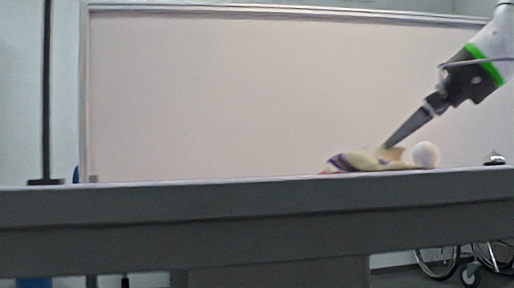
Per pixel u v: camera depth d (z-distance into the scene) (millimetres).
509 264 3313
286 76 1707
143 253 316
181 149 1608
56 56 3336
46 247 302
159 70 1613
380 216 354
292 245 338
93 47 1572
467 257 3952
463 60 825
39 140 3266
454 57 848
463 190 360
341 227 347
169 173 1593
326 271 1836
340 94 1746
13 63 3263
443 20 1834
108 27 1587
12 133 3226
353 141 1742
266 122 1678
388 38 1807
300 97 1712
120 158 1563
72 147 3314
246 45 1685
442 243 363
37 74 3297
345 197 338
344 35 1768
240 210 322
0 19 3263
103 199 303
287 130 1692
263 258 333
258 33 1698
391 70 1798
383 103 1780
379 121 1770
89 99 1556
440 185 356
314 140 1710
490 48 798
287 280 1798
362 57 1777
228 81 1661
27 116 3259
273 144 1677
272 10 1684
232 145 1646
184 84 1627
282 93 1699
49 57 858
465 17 1858
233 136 1649
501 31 696
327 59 1746
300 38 1730
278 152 1678
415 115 871
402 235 356
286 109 1697
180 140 1610
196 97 1633
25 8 3309
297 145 1695
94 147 1548
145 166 1578
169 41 1628
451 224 366
